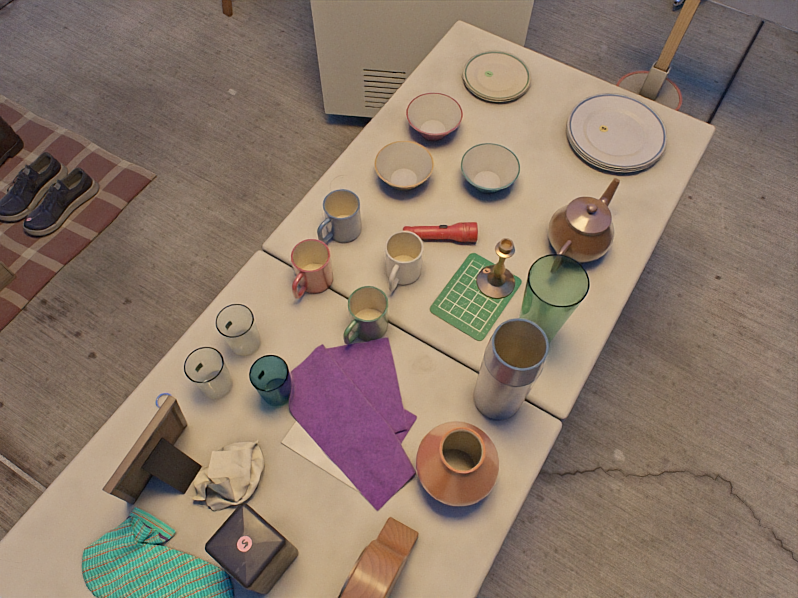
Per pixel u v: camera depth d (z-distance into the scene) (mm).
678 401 2020
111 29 2797
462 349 1288
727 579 1776
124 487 1005
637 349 2104
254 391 1238
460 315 1322
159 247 2265
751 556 1806
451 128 1526
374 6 2015
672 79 2705
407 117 1503
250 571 938
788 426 1988
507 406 1136
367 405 1210
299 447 1185
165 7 2872
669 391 2036
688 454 1940
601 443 1951
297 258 1318
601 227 1290
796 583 1775
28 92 2610
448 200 1467
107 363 2052
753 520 1852
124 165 2426
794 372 2074
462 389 1247
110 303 2155
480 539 1115
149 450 1030
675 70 2731
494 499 1148
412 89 1634
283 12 2871
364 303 1301
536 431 1209
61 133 2496
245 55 2736
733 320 2161
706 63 2754
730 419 1995
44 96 2601
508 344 1125
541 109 1607
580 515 1849
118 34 2783
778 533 1836
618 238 1423
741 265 2267
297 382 1245
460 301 1338
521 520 1840
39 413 1970
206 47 2755
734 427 1983
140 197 2368
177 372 1255
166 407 1007
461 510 1138
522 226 1435
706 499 1877
